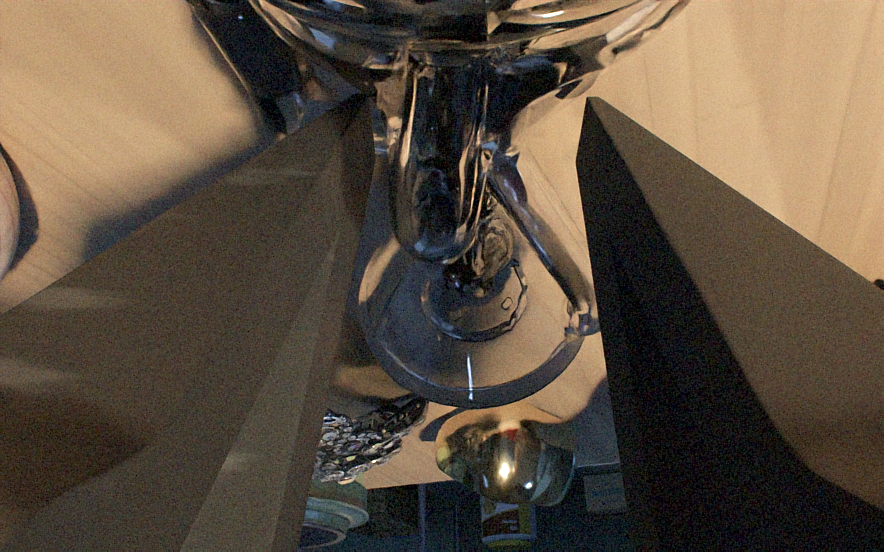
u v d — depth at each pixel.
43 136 0.144
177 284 0.055
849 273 0.057
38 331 0.050
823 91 0.140
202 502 0.050
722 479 0.052
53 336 0.050
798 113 0.145
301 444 0.073
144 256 0.058
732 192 0.068
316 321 0.076
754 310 0.054
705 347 0.054
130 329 0.051
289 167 0.071
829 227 0.184
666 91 0.138
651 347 0.075
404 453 0.363
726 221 0.064
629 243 0.072
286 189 0.068
